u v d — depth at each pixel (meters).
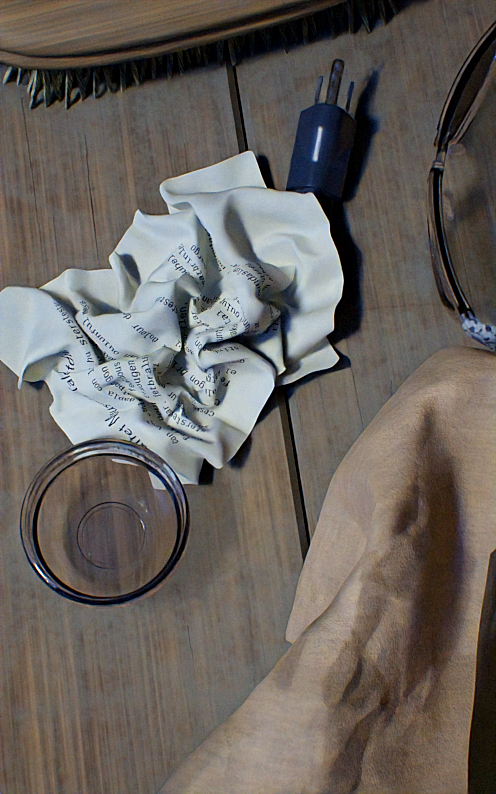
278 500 0.544
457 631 0.513
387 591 0.478
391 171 0.585
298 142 0.574
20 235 0.576
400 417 0.506
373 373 0.559
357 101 0.595
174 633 0.529
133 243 0.571
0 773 0.514
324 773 0.475
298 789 0.474
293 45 0.603
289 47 0.602
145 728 0.519
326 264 0.557
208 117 0.592
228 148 0.588
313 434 0.552
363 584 0.476
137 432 0.530
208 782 0.488
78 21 0.551
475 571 0.515
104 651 0.527
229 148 0.588
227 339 0.554
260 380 0.546
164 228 0.564
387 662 0.483
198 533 0.540
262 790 0.478
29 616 0.531
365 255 0.574
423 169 0.586
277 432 0.552
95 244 0.575
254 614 0.531
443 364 0.519
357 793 0.483
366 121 0.592
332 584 0.520
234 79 0.601
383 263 0.573
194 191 0.579
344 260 0.574
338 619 0.475
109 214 0.579
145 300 0.545
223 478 0.547
